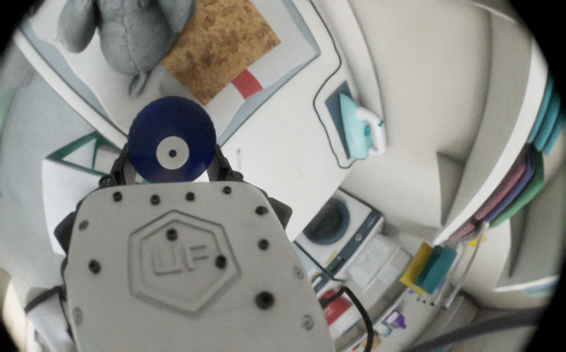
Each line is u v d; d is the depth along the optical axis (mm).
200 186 78
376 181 1019
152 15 93
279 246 69
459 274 738
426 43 200
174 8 82
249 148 410
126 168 87
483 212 171
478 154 193
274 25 275
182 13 91
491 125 119
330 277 1326
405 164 658
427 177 578
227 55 266
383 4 191
